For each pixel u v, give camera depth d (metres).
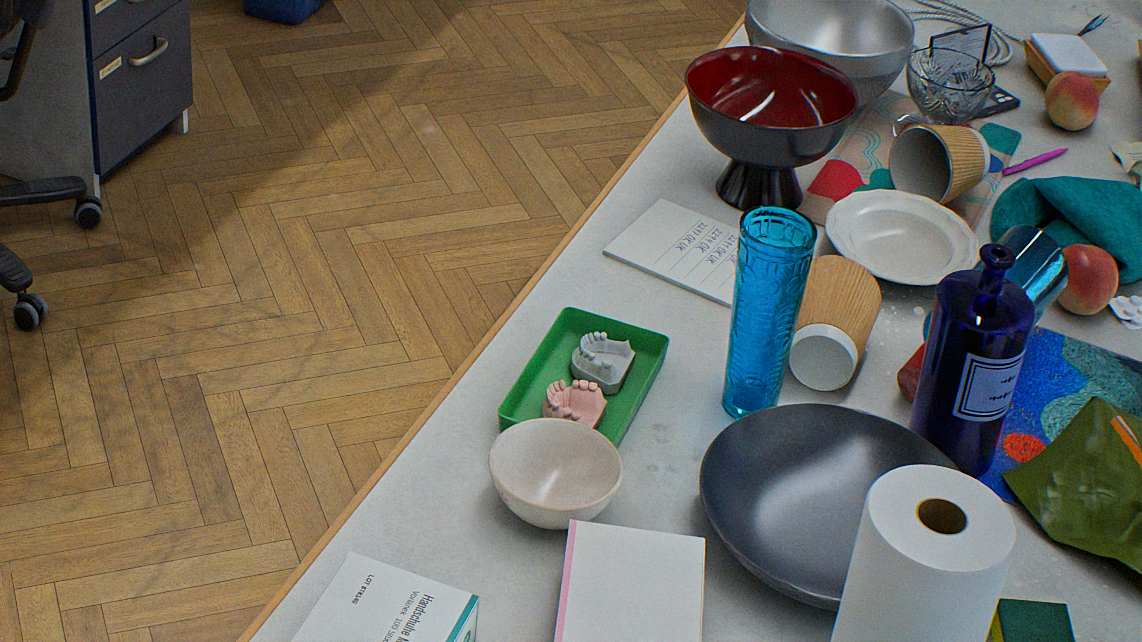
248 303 3.453
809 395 1.748
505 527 1.595
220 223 3.692
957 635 1.184
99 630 2.739
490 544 1.577
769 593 1.519
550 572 1.547
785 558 1.541
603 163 3.885
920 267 1.921
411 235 3.646
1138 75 2.358
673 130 2.191
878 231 1.975
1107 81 2.258
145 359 3.309
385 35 4.412
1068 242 1.916
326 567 1.556
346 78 4.220
